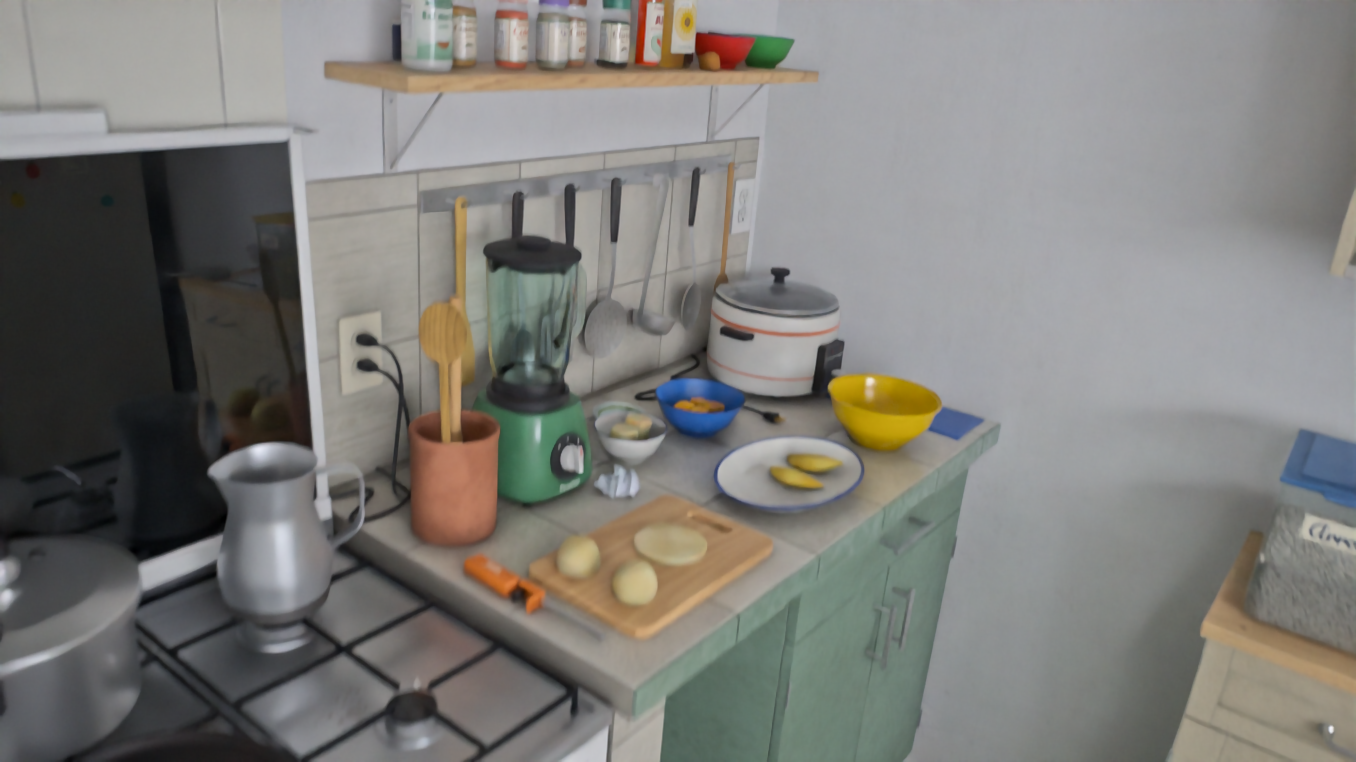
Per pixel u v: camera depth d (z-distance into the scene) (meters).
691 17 1.660
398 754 1.039
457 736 1.071
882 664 1.786
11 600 0.926
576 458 1.470
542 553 1.355
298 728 1.062
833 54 2.000
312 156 1.312
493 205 1.572
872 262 2.054
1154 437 1.793
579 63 1.514
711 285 2.121
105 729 0.968
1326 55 1.512
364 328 1.435
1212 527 1.768
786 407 1.915
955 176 1.906
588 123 1.705
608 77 1.462
